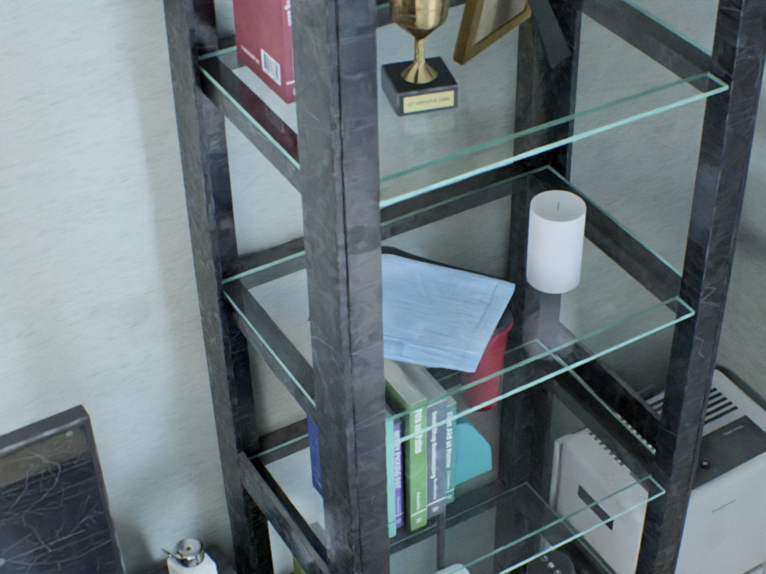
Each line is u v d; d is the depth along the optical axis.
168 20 1.555
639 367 2.523
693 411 1.877
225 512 2.134
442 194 1.954
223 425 1.952
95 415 1.875
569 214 1.720
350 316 1.410
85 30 1.533
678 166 2.256
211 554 2.109
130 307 1.803
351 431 1.512
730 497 2.268
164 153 1.694
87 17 1.525
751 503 2.324
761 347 2.412
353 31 1.206
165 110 1.658
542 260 1.746
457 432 1.902
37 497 1.475
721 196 1.636
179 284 1.827
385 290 1.751
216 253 1.715
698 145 2.254
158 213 1.741
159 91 1.637
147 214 1.733
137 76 1.608
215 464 2.061
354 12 1.195
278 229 1.868
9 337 1.719
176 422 1.967
